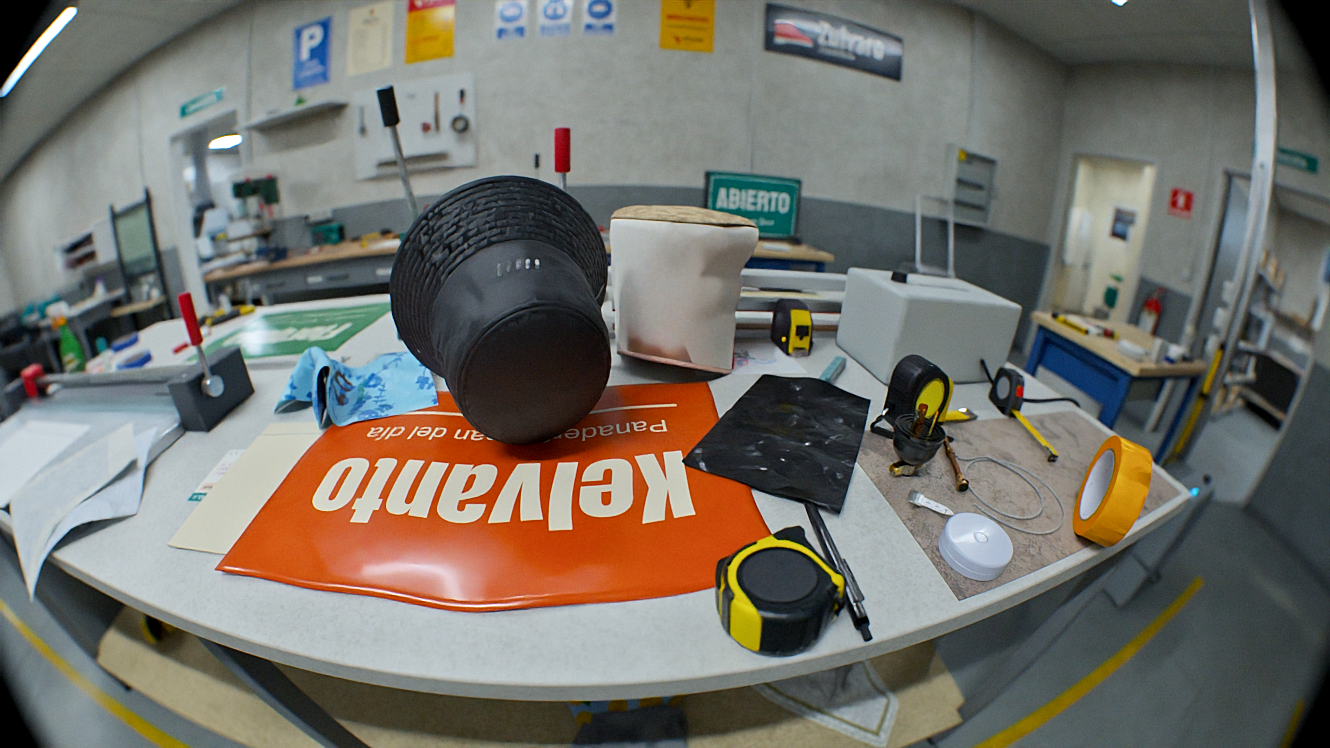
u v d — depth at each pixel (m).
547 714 0.746
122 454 0.292
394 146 0.617
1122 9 1.119
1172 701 0.552
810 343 0.705
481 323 0.321
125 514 0.233
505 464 0.418
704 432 0.488
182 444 0.370
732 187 2.374
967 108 2.501
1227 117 0.966
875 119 2.531
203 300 2.478
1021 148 2.662
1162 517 0.314
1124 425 2.230
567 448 0.450
